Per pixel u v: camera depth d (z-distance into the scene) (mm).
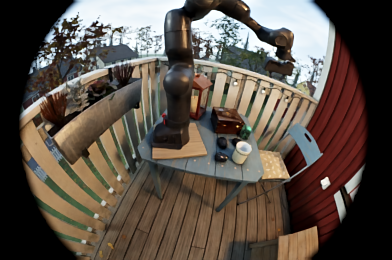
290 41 348
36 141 172
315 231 324
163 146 600
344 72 365
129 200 938
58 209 227
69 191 347
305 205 697
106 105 418
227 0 255
